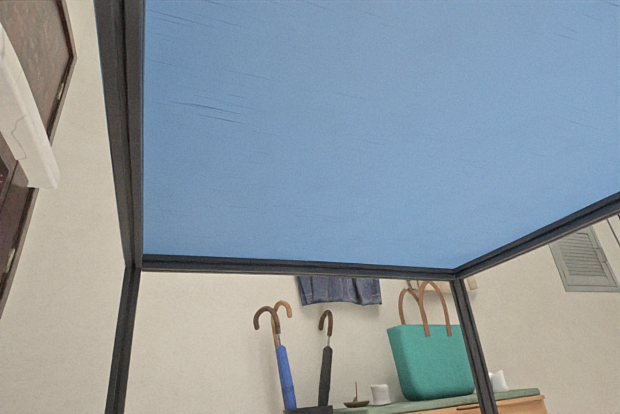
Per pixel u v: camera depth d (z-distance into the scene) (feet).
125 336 2.686
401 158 2.045
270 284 5.921
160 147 1.786
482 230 3.136
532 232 3.276
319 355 5.714
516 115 1.795
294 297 5.974
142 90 1.407
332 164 2.038
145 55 1.317
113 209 5.551
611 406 7.425
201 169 1.979
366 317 6.296
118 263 5.246
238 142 1.798
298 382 5.427
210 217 2.496
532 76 1.567
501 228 3.130
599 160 2.245
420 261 3.784
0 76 1.024
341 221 2.738
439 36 1.350
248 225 2.662
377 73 1.482
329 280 6.178
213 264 3.155
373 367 5.951
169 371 4.891
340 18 1.252
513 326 7.413
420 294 5.742
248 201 2.339
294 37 1.303
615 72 1.587
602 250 9.481
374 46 1.365
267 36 1.290
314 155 1.946
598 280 9.068
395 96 1.607
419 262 3.812
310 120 1.696
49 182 1.497
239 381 5.146
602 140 2.050
